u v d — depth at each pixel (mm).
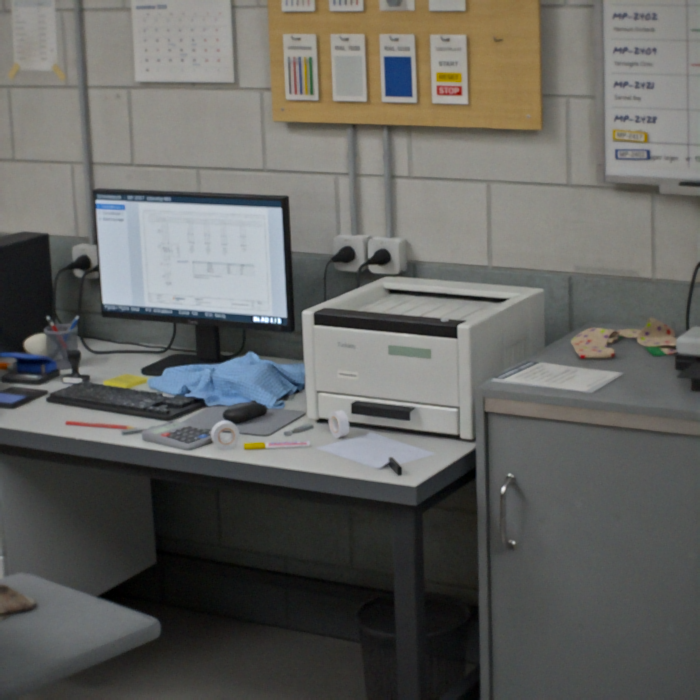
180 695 4301
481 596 3639
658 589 3450
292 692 4299
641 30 3795
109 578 4473
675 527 3402
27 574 3871
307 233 4367
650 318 3837
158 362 4417
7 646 3446
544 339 3988
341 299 3938
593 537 3494
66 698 4300
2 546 4100
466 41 3994
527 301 3889
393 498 3494
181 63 4419
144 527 4588
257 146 4380
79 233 4715
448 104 4060
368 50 4128
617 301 4007
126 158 4583
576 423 3455
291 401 4075
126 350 4567
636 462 3411
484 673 3678
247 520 4660
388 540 4458
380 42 4098
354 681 4349
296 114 4262
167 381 4201
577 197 3997
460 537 4353
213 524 4718
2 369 4453
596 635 3541
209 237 4266
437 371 3710
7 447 4030
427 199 4184
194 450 3739
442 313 3899
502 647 3655
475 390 3535
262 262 4218
